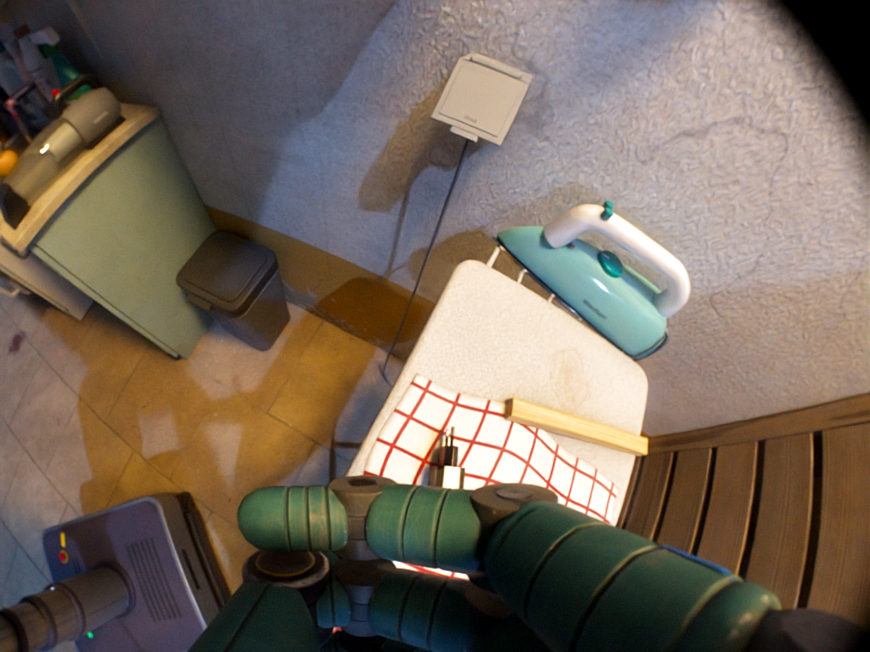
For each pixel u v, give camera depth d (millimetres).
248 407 1175
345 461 1143
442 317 350
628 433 310
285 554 107
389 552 93
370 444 310
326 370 1230
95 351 1192
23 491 977
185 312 1059
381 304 943
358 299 986
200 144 591
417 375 329
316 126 447
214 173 685
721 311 318
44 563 903
